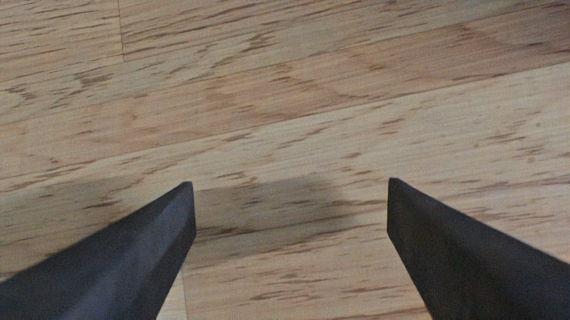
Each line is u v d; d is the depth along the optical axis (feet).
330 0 0.654
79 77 0.692
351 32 0.638
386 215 0.577
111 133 0.663
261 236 0.596
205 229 0.610
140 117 0.661
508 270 0.272
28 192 0.663
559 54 0.587
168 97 0.661
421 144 0.590
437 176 0.578
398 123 0.600
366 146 0.600
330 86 0.626
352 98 0.617
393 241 0.504
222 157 0.628
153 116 0.658
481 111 0.587
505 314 0.243
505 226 0.553
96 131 0.667
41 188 0.661
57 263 0.300
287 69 0.641
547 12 0.601
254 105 0.637
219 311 0.584
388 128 0.601
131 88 0.674
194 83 0.659
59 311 0.239
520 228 0.550
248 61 0.653
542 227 0.546
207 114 0.646
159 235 0.393
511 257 0.290
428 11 0.627
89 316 0.255
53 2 0.729
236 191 0.615
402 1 0.636
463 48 0.608
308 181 0.602
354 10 0.645
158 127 0.653
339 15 0.647
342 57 0.632
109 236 0.350
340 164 0.601
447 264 0.330
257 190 0.611
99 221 0.636
